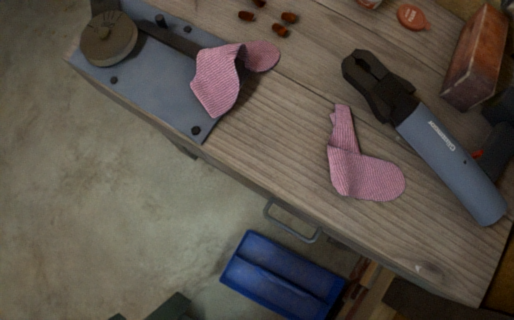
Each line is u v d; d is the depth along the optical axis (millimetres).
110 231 1248
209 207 1274
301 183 494
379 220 480
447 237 472
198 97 503
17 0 1557
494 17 460
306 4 572
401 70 540
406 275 551
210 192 1288
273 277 1080
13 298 1162
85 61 537
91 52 503
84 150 1328
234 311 1179
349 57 496
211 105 501
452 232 474
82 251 1226
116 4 553
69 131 1349
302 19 563
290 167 500
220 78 499
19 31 1495
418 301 687
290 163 501
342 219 481
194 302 1186
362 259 1183
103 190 1288
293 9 568
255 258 1225
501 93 471
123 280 1202
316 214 483
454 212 481
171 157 1321
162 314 902
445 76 534
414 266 462
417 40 557
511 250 545
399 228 477
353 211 484
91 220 1258
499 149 448
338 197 489
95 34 512
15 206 1265
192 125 507
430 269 461
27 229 1242
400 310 739
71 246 1230
